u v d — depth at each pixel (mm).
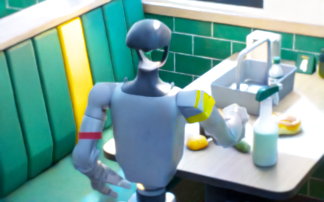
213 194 2987
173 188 3624
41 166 3410
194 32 3959
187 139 3008
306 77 3566
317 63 3708
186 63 4038
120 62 3857
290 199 4008
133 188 3302
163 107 2380
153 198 2532
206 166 2808
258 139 2771
